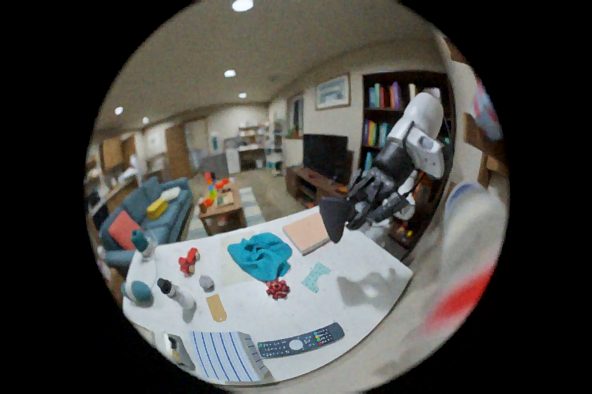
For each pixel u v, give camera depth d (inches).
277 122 120.15
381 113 32.99
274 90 103.60
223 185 67.27
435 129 4.25
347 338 5.12
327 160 63.41
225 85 69.61
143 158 73.22
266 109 151.41
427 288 4.05
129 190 38.51
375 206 7.31
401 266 11.70
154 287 5.01
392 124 33.59
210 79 51.06
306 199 82.68
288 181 91.93
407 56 13.06
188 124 163.54
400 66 18.71
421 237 22.73
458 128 7.51
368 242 17.36
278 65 53.63
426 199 26.00
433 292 2.80
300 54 41.38
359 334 5.19
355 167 56.70
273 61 47.98
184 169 122.26
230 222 56.05
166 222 33.84
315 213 23.47
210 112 115.63
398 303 7.05
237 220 58.52
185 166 122.08
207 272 11.52
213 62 33.02
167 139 91.72
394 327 3.30
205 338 2.50
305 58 45.59
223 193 60.17
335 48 32.31
